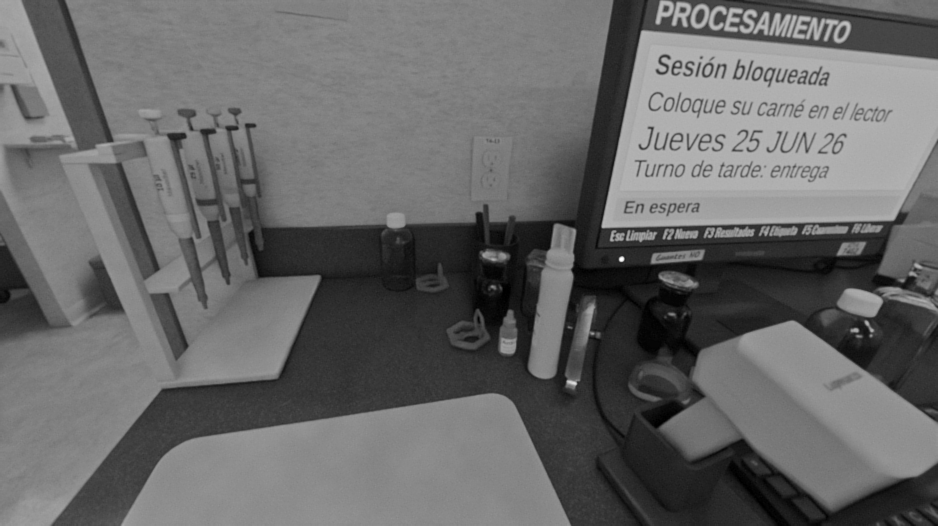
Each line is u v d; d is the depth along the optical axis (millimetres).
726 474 312
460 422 356
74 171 285
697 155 425
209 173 388
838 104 427
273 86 520
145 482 291
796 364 186
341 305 561
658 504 274
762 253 511
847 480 157
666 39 363
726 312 539
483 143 601
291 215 604
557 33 553
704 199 453
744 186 455
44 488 1113
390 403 380
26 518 1029
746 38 375
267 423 351
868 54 406
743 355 197
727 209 465
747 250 504
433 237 645
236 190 454
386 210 628
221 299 646
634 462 296
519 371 431
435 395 392
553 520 272
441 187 627
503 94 578
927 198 602
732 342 204
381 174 600
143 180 543
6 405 1410
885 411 166
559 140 626
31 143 1644
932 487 135
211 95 512
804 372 182
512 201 660
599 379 422
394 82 545
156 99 502
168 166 323
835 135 445
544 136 619
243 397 381
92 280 2077
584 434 349
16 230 1680
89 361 1671
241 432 337
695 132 412
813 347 198
